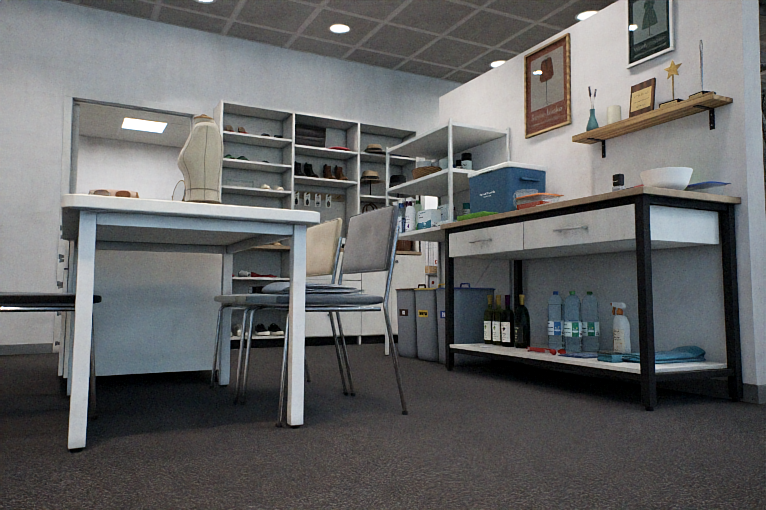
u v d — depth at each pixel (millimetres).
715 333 2834
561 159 3752
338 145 6118
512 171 3520
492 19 5320
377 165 6307
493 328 3650
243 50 5747
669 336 3043
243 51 5746
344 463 1634
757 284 2716
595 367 2679
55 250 4923
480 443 1865
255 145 5723
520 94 4123
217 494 1382
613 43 3435
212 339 3146
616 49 3414
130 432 2013
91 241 1811
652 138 3177
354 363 4076
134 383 3139
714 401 2691
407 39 5728
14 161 4839
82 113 8137
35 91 4940
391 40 5751
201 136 3224
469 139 4345
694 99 2824
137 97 5286
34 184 4889
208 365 3128
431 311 4214
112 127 8787
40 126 4937
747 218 2726
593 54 3562
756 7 2845
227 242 2867
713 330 2843
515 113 4161
